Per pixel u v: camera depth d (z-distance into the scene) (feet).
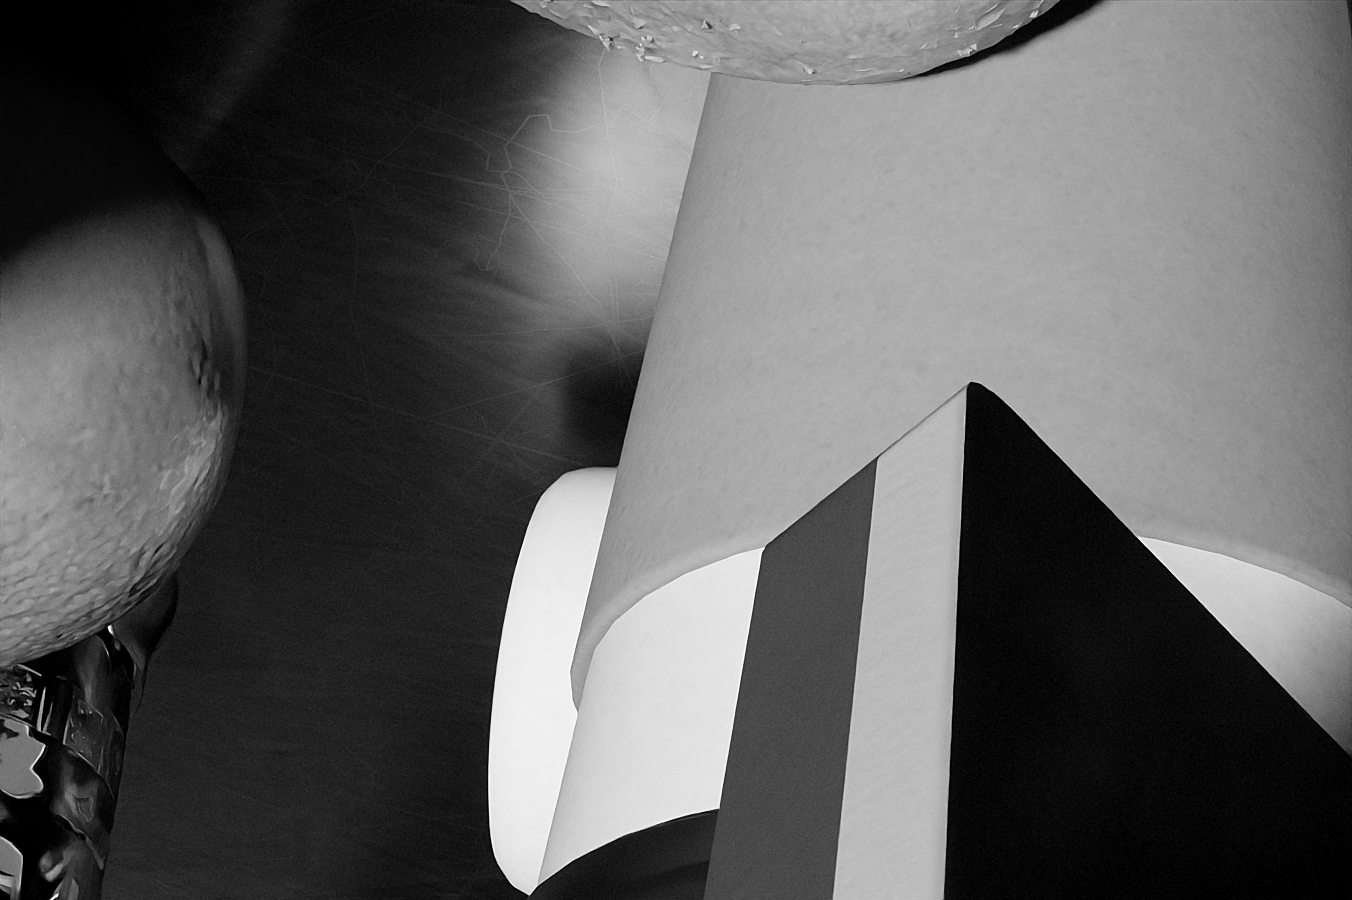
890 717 0.251
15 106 0.954
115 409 0.960
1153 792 0.270
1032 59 0.806
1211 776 0.285
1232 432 0.765
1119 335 0.768
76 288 0.946
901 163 0.796
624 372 1.171
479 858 1.548
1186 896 0.260
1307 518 0.767
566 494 1.152
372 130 1.053
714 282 0.815
